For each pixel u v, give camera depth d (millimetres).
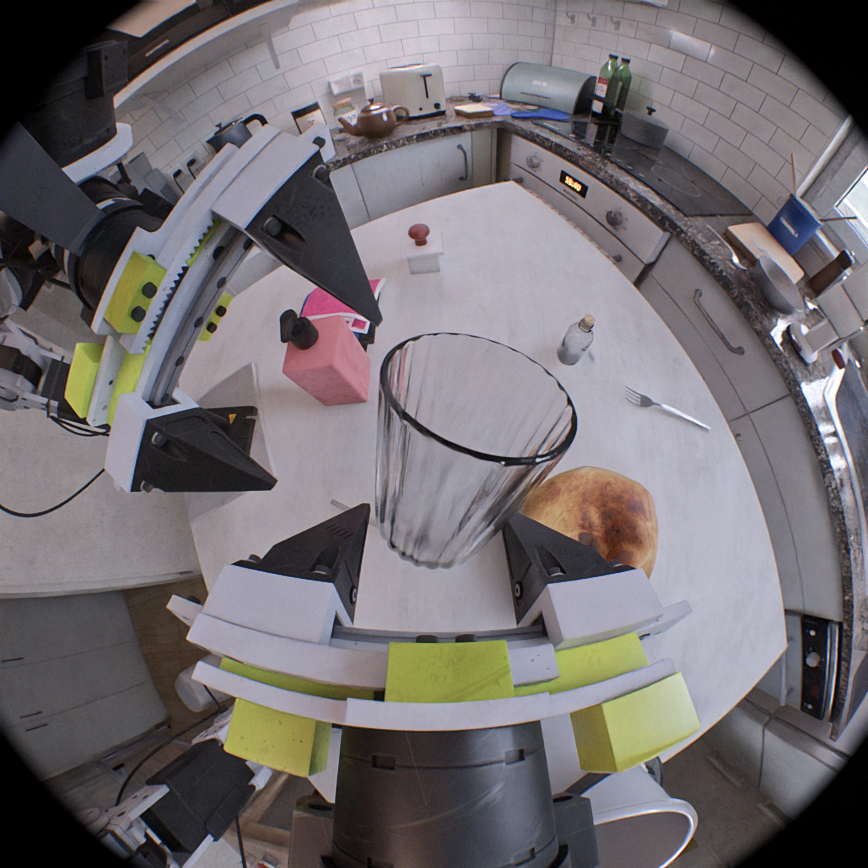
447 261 483
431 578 349
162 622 1112
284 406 442
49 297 397
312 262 84
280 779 552
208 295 83
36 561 255
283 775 582
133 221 54
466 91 622
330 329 313
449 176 710
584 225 571
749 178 279
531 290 445
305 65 356
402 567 356
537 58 465
